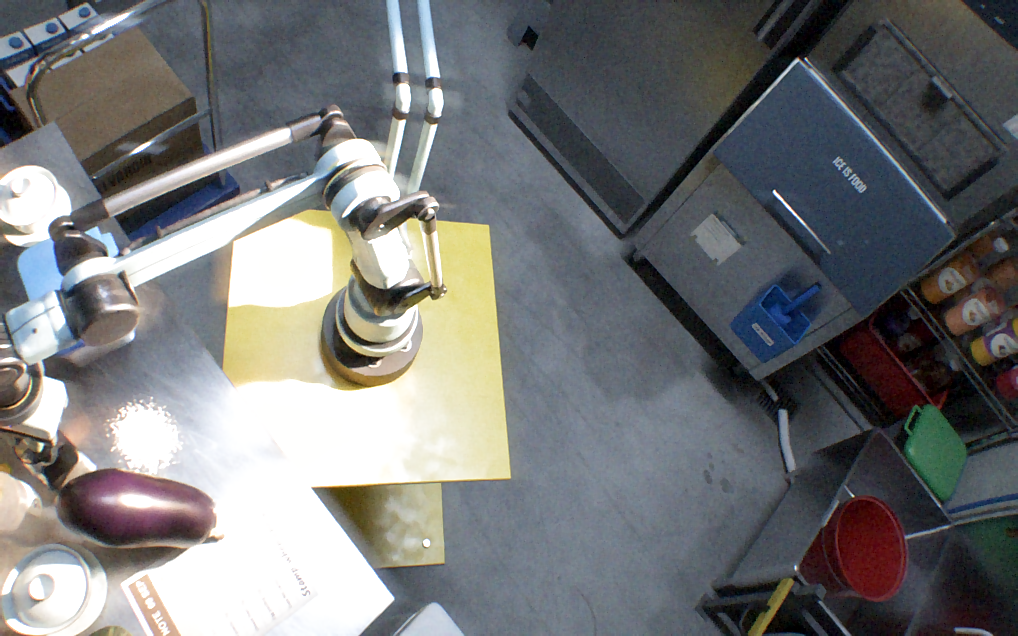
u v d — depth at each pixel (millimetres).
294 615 814
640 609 1807
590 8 1878
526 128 2406
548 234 2240
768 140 1673
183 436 861
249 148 567
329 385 1001
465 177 2234
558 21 1988
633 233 2352
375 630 1153
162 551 797
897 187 1557
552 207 2292
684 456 2043
